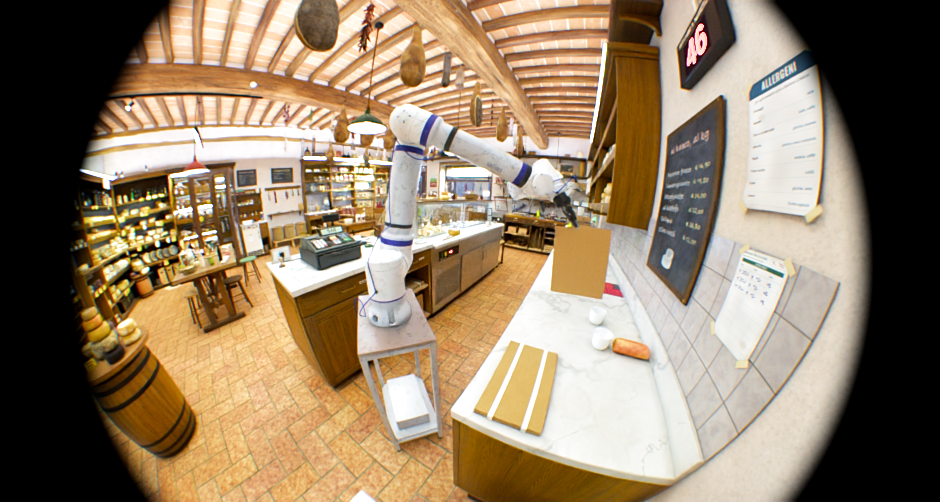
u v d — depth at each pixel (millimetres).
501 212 6021
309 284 957
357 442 918
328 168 5319
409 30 1241
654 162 773
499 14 1086
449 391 1405
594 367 574
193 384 736
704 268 382
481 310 2551
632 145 805
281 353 1434
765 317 155
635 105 723
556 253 938
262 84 1265
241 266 3170
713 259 345
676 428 283
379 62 1784
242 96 1180
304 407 1033
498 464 442
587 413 419
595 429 371
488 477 504
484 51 1344
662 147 711
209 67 655
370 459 835
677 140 524
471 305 2654
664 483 210
